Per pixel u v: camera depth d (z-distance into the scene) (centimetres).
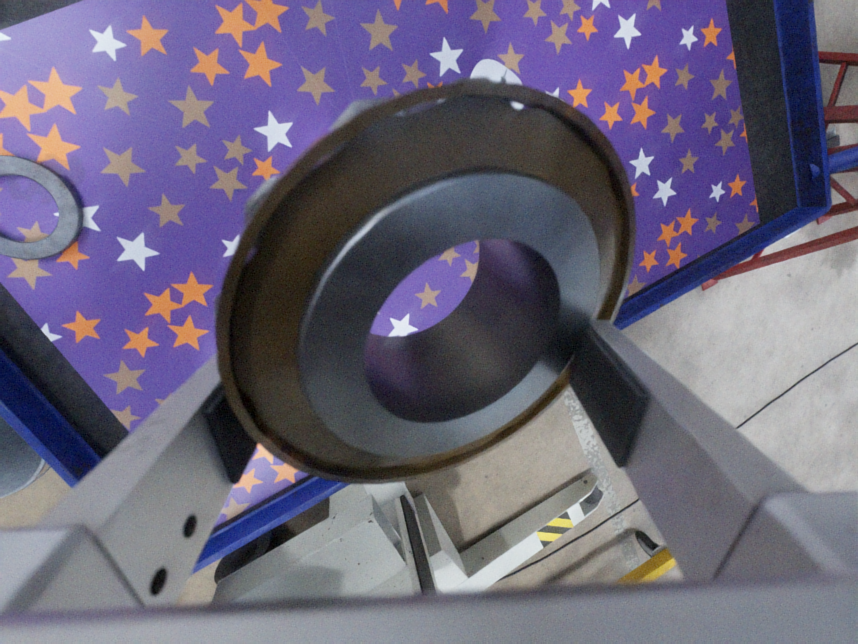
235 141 31.8
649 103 40.4
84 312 31.8
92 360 32.7
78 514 5.3
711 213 45.5
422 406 10.1
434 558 122.8
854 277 184.5
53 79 28.1
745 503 5.4
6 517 115.1
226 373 6.9
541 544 156.0
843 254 179.2
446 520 155.9
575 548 177.8
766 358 181.7
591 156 7.9
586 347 10.2
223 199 32.5
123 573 5.4
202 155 31.5
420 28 33.4
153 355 33.8
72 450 32.9
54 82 28.2
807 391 194.4
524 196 7.2
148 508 6.0
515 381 10.4
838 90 135.7
